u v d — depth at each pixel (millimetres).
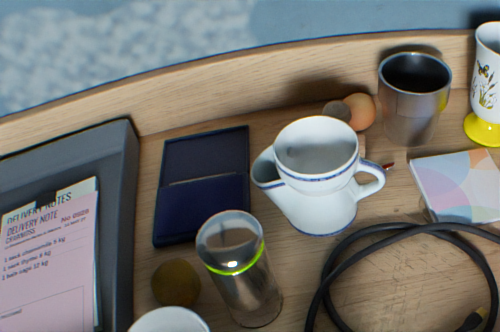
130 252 467
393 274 484
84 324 429
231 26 464
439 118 576
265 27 478
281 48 494
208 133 547
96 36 416
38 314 431
